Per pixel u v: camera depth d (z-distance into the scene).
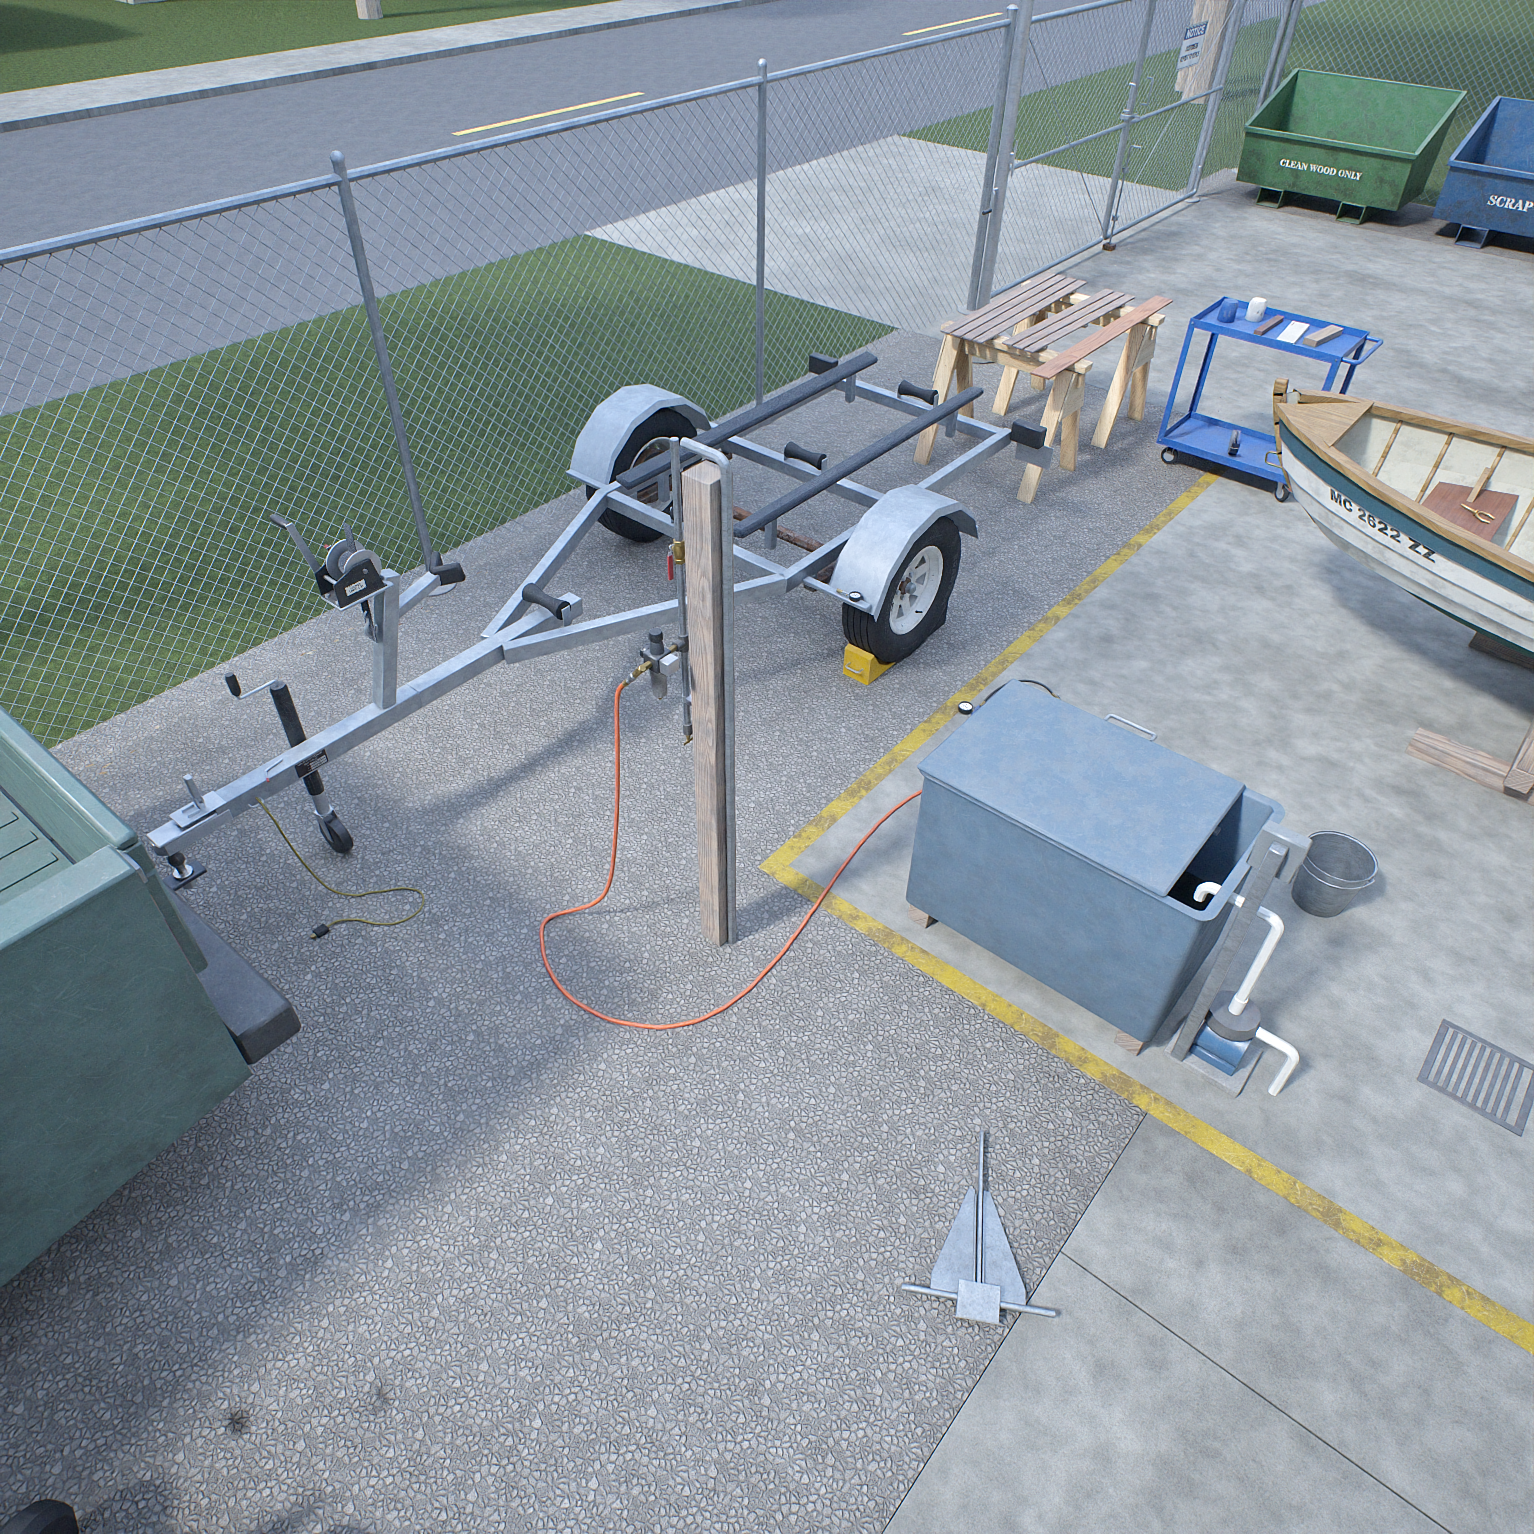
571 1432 2.637
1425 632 5.175
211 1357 2.752
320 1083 3.330
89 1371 2.725
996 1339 2.805
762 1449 2.615
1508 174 9.030
